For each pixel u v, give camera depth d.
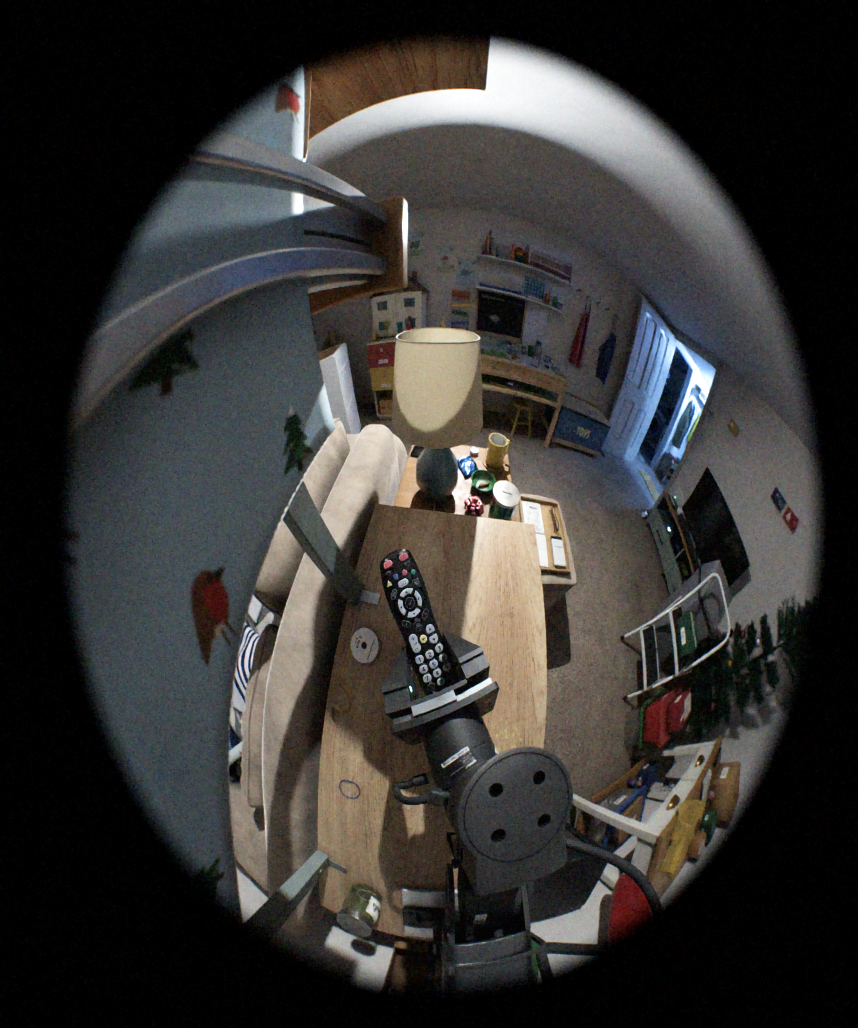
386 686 0.148
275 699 0.195
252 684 0.224
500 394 2.181
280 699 0.199
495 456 0.741
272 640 0.318
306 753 0.175
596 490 1.672
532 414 2.251
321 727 0.243
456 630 0.354
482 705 0.146
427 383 0.360
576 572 1.204
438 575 0.414
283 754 0.138
